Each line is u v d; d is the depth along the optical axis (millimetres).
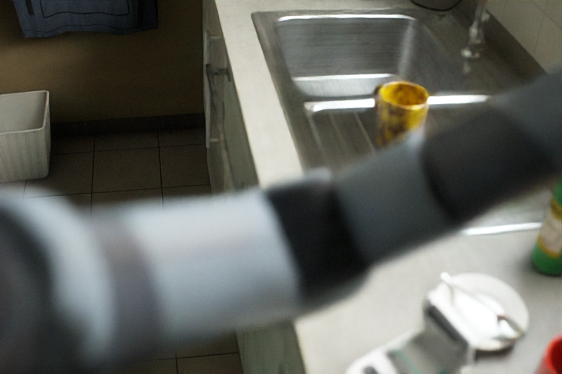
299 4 1553
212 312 356
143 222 342
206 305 350
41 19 2199
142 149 2600
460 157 417
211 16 1904
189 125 2708
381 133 1107
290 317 437
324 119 1187
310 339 809
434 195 422
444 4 1607
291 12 1509
